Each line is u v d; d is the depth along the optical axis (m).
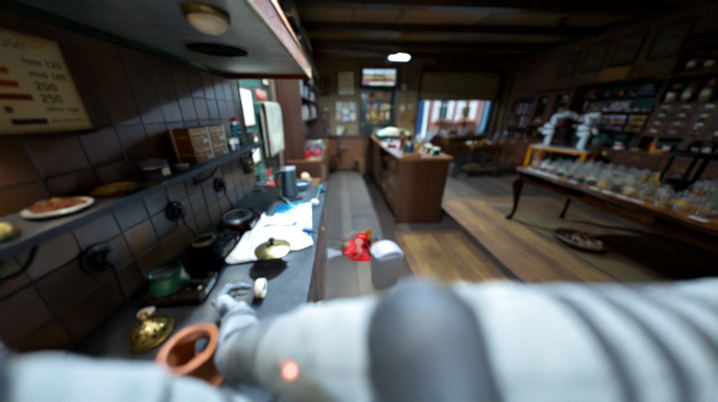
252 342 0.261
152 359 0.499
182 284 0.651
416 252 2.340
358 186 4.431
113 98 0.624
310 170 2.618
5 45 0.416
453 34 4.042
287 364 0.187
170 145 0.832
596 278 1.979
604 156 3.721
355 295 1.796
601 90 4.055
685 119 2.940
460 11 3.120
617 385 0.125
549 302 0.160
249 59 0.950
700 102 2.808
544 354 0.133
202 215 1.019
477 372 0.124
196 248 0.799
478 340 0.135
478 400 0.120
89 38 0.567
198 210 0.990
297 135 2.457
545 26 3.963
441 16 3.579
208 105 1.080
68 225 0.401
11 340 0.423
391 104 6.258
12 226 0.361
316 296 1.147
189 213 0.929
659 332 0.141
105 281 0.596
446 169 2.699
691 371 0.129
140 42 0.720
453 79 6.197
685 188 1.800
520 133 5.780
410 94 6.146
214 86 1.133
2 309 0.413
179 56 0.901
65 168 0.512
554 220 3.040
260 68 1.146
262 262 0.822
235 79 1.321
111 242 0.610
